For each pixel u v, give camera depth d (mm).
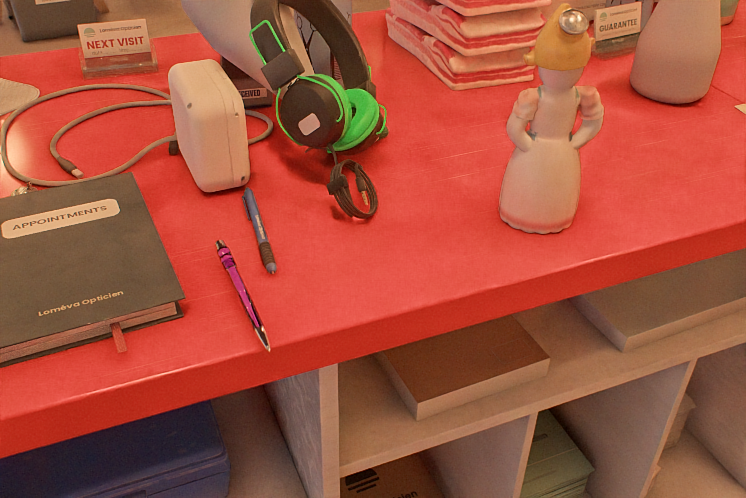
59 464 768
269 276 642
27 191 742
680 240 703
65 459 773
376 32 1124
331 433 699
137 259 626
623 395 1075
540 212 683
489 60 957
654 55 909
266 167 792
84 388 534
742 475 1233
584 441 1201
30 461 771
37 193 707
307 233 695
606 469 1159
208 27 782
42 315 567
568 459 1167
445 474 1155
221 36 779
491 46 930
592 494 1213
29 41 3479
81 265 618
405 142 843
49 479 753
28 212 680
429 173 788
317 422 697
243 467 868
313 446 742
